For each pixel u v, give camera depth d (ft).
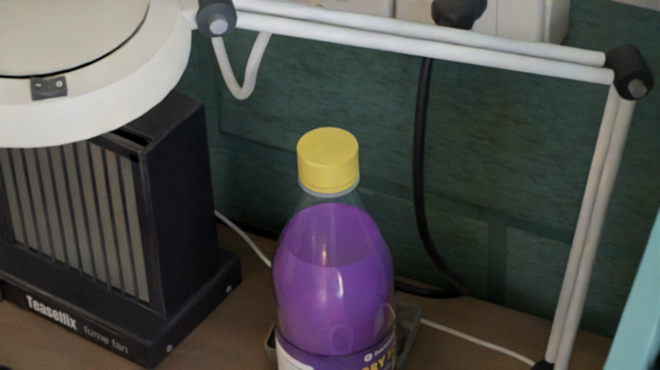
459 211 3.972
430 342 3.908
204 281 3.913
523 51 3.057
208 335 3.944
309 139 3.208
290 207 4.181
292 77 3.931
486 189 3.889
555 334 3.503
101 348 3.926
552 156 3.758
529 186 3.833
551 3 3.384
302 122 3.998
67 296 3.902
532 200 3.853
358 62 3.826
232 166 4.180
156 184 3.626
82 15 2.761
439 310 3.976
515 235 3.937
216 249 3.908
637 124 3.617
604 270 3.890
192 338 3.939
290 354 3.414
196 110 3.652
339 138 3.208
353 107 3.908
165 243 3.730
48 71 2.681
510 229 3.937
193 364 3.884
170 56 2.764
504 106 3.732
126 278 3.851
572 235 3.876
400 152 3.929
